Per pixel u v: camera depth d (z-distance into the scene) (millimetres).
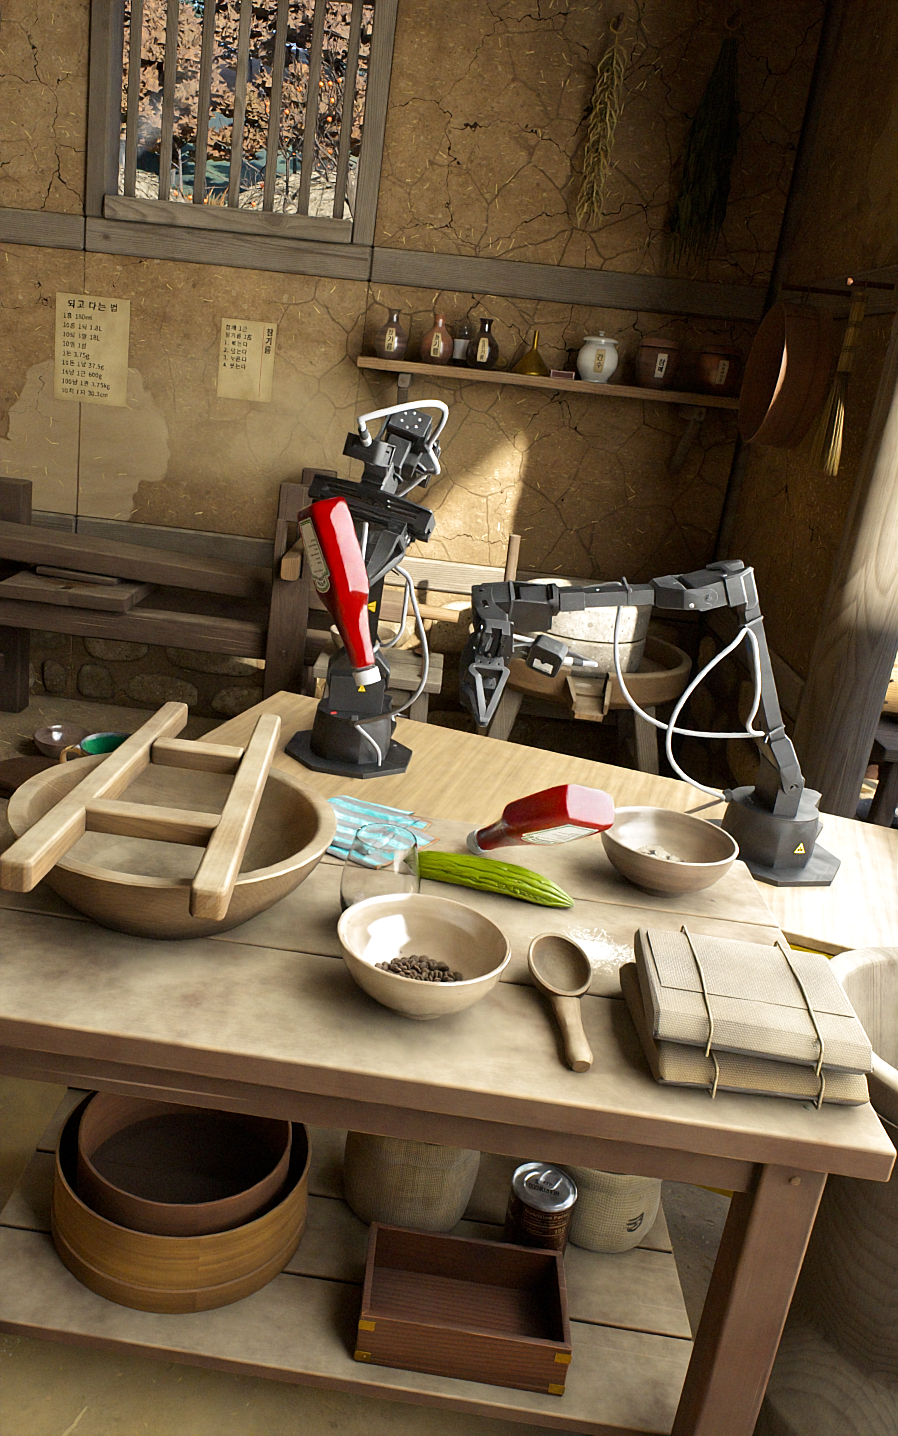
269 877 1023
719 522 3171
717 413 3084
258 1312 1202
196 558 3053
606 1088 934
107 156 3037
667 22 2818
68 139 3042
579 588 1516
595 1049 986
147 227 3075
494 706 1398
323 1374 1139
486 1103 919
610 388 2882
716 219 2872
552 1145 973
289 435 3219
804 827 1551
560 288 3015
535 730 3394
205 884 916
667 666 2945
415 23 2876
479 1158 1352
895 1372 1140
